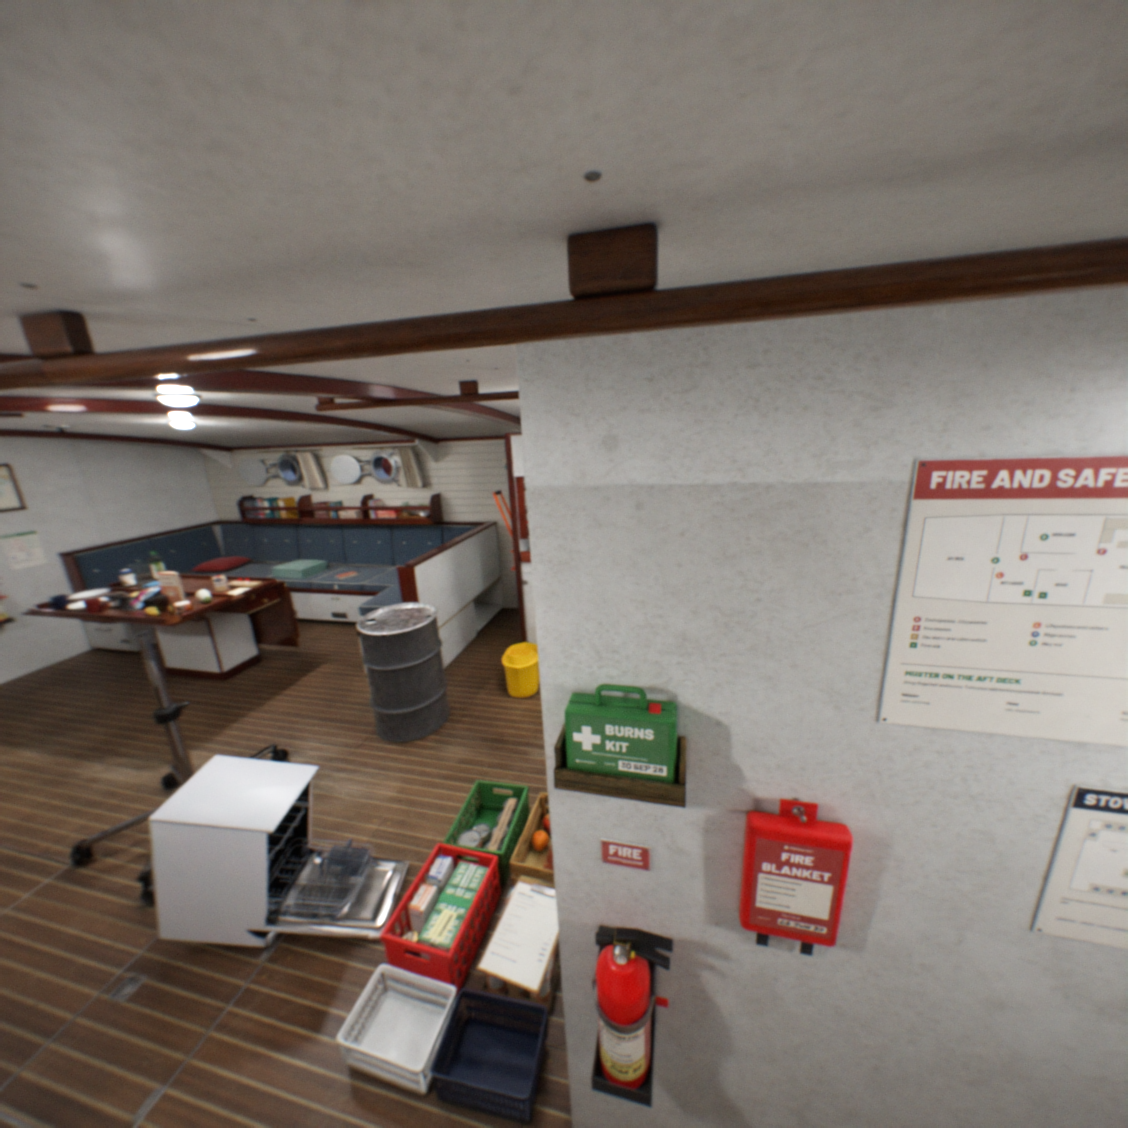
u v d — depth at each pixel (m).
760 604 0.721
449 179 0.273
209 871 1.561
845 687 0.724
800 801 0.774
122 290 0.464
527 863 1.930
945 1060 0.868
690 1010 0.988
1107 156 0.301
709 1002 0.969
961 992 0.821
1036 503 0.598
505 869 1.852
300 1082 1.311
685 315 0.378
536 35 0.165
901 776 0.741
